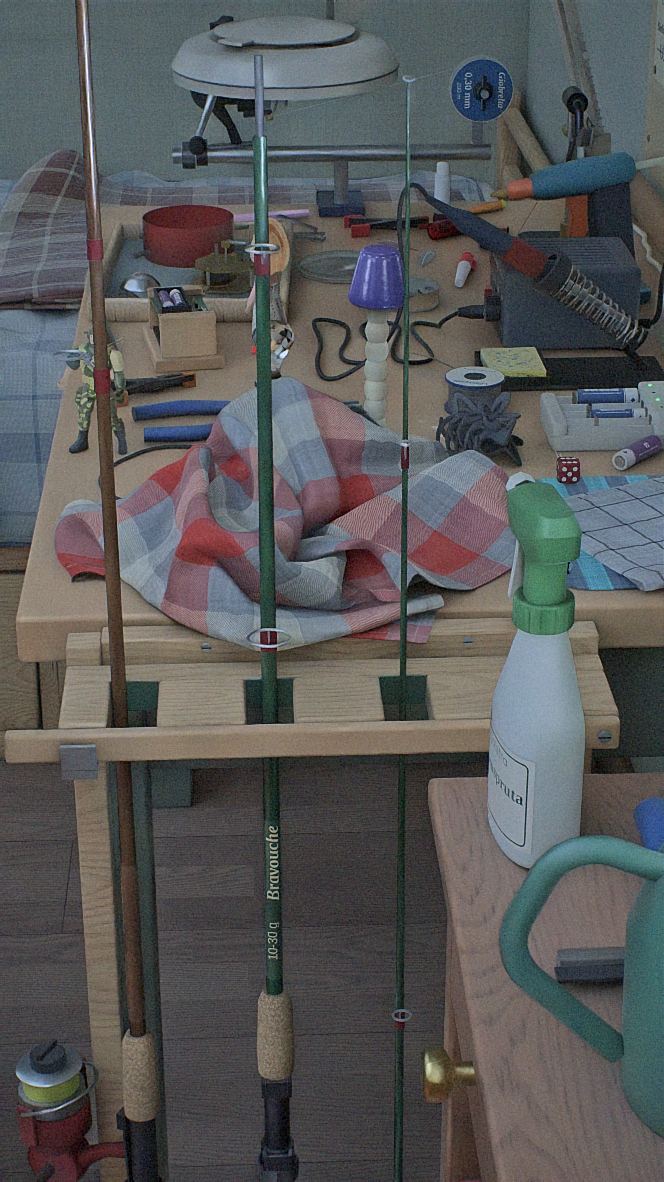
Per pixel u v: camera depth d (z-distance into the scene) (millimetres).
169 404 1658
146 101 3216
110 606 1262
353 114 3241
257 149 1161
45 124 3223
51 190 2895
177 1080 2051
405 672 1293
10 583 2514
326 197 2246
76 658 1309
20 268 2644
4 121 3218
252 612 1297
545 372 1718
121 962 1478
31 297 2541
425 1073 1046
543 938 1044
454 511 1431
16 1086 2042
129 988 1365
